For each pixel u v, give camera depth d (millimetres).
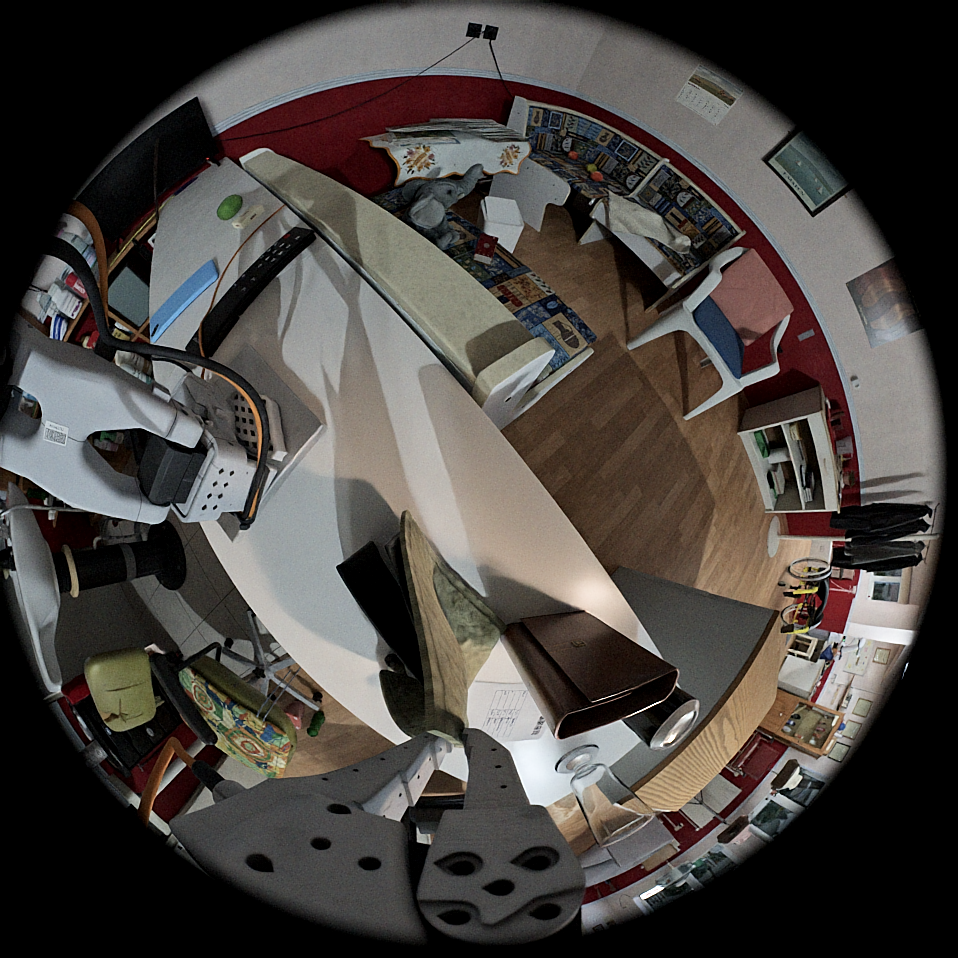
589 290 1238
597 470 1118
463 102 508
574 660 149
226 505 129
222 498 119
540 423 1102
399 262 229
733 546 1234
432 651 92
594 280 1257
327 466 222
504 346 232
